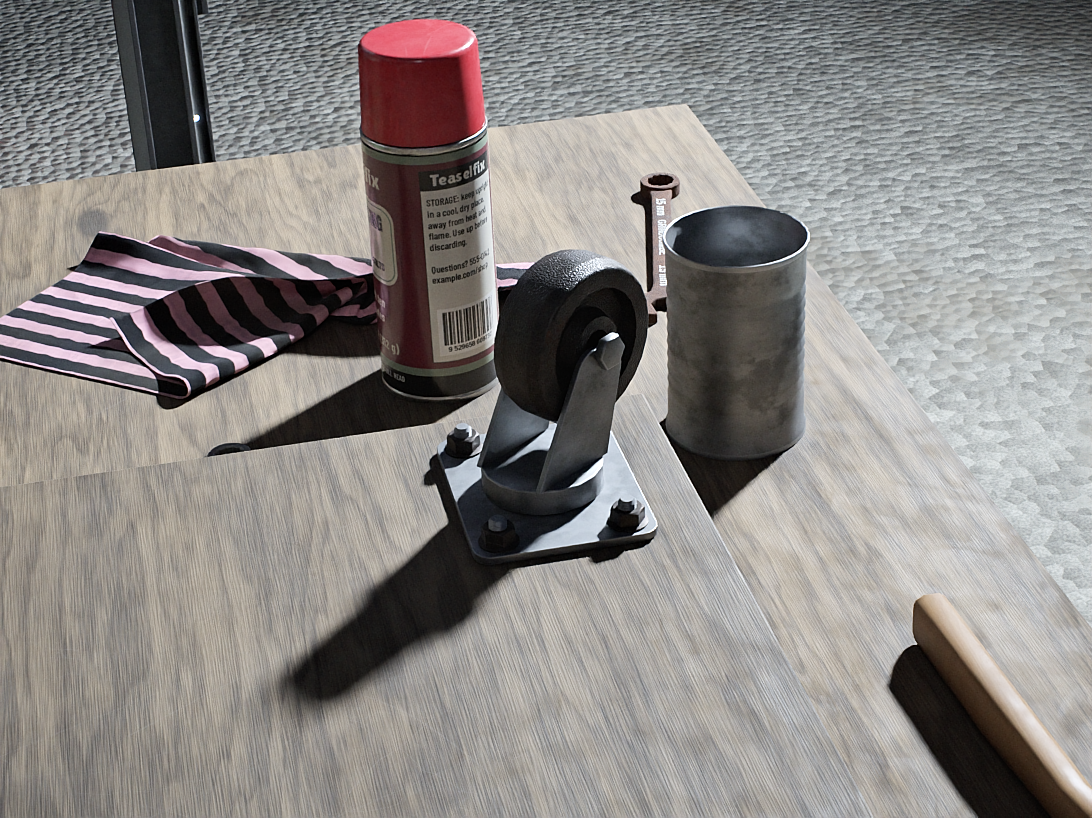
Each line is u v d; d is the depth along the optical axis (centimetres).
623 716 80.4
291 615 87.1
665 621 85.6
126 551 91.8
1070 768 84.4
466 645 84.8
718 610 86.1
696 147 146.7
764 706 80.5
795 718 79.8
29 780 78.6
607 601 87.0
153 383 120.2
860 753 89.5
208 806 76.9
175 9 212.0
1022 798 86.5
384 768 78.3
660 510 92.8
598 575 88.6
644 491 94.2
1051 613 97.6
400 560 90.3
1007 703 87.9
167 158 219.3
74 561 91.3
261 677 83.5
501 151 147.6
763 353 107.8
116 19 213.1
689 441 111.3
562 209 138.7
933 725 90.9
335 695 82.3
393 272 113.8
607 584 88.0
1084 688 92.6
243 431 115.3
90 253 134.0
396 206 111.6
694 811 75.5
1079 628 96.5
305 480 96.3
